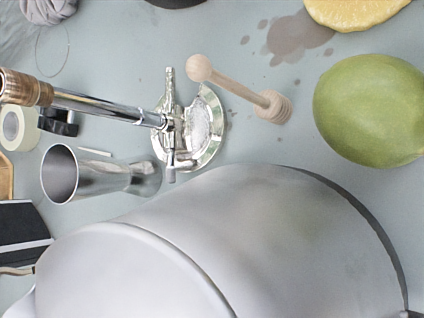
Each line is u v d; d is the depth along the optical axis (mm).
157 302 106
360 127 169
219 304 99
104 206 349
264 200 158
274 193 166
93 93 354
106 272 116
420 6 207
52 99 181
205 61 157
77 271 124
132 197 329
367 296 150
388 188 218
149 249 110
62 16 352
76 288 123
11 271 268
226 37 274
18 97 166
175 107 268
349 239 162
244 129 268
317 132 240
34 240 372
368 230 177
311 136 242
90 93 356
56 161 260
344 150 187
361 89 166
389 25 216
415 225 211
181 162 290
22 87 165
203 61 157
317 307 127
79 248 126
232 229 132
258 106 233
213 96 273
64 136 379
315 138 241
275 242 135
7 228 359
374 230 187
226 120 273
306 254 139
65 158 264
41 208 403
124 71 331
